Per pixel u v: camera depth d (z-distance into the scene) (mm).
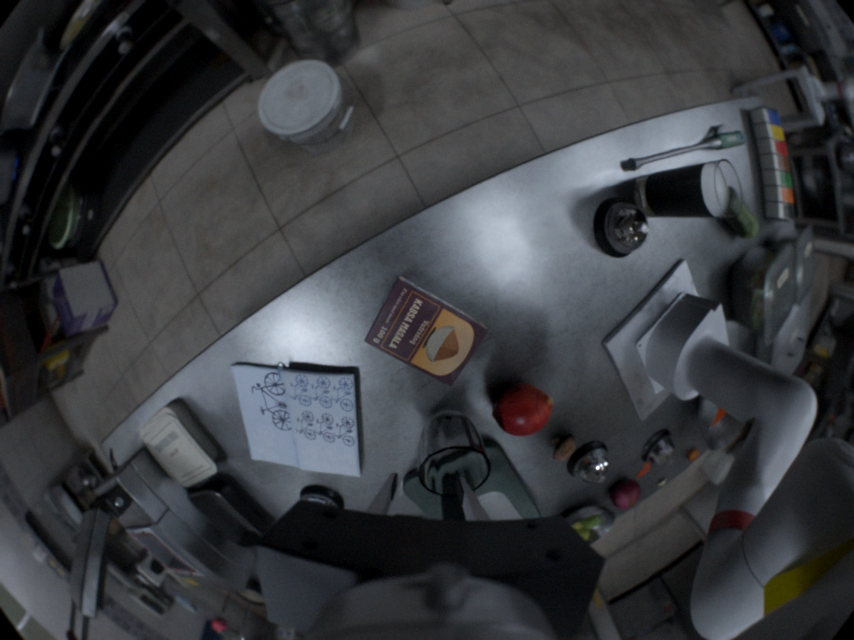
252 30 833
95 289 991
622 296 361
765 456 141
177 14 344
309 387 358
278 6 483
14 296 435
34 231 457
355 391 381
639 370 382
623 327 362
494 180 318
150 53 387
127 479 299
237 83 868
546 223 333
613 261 348
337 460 394
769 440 142
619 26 861
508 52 956
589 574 71
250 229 1132
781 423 132
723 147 274
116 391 1330
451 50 953
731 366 224
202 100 842
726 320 383
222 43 589
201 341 1257
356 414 391
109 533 1216
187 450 373
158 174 1006
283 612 66
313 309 350
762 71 742
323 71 690
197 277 1171
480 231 334
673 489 1793
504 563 80
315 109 728
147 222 1068
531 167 314
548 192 323
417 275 345
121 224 1047
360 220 1152
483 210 327
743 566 56
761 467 141
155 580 363
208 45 745
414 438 405
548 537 97
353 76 974
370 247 334
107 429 1431
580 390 397
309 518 101
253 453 394
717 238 340
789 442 117
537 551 87
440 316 326
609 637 1160
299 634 1962
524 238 337
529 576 72
